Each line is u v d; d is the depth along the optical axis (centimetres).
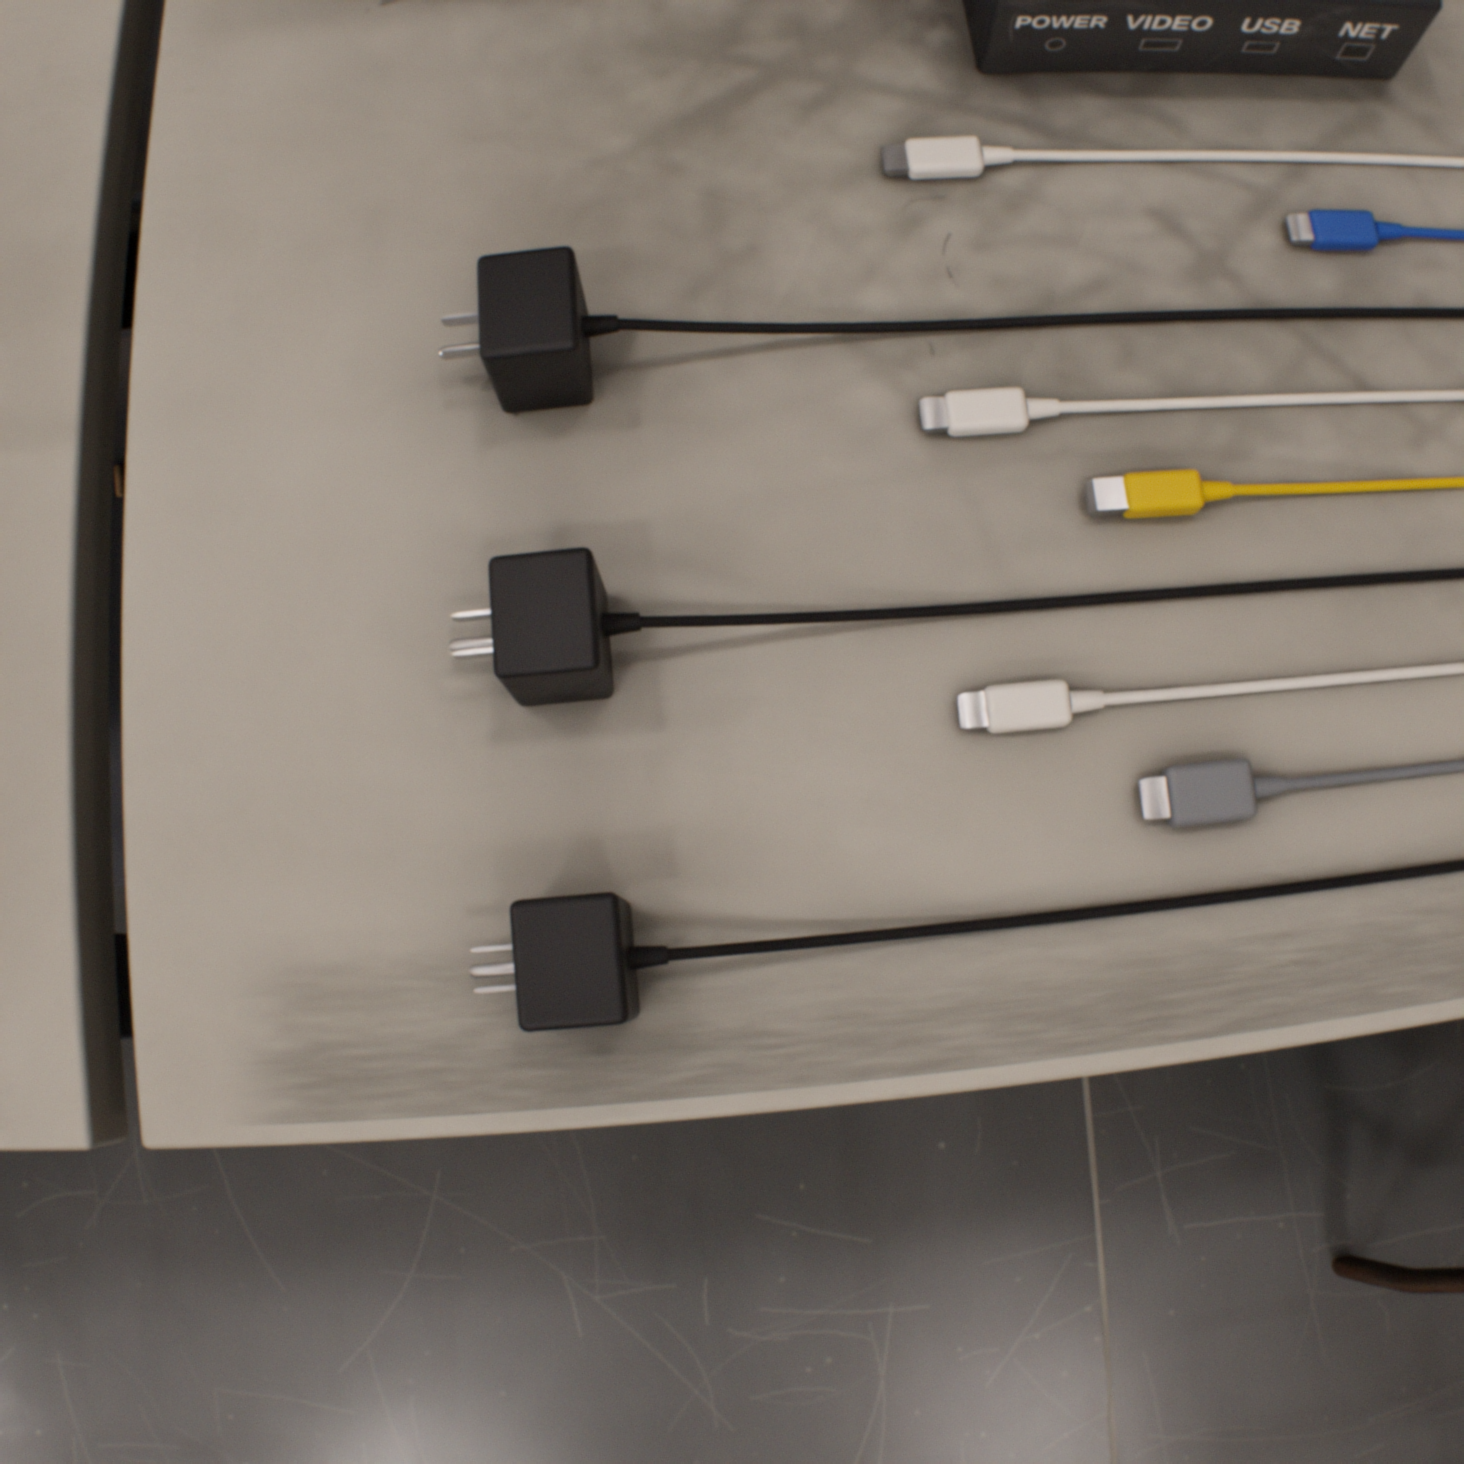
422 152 50.7
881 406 48.9
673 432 48.7
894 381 49.1
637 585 47.8
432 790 46.6
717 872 46.2
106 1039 47.1
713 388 49.0
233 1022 45.3
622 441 48.7
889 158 49.9
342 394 49.0
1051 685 46.4
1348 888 46.1
